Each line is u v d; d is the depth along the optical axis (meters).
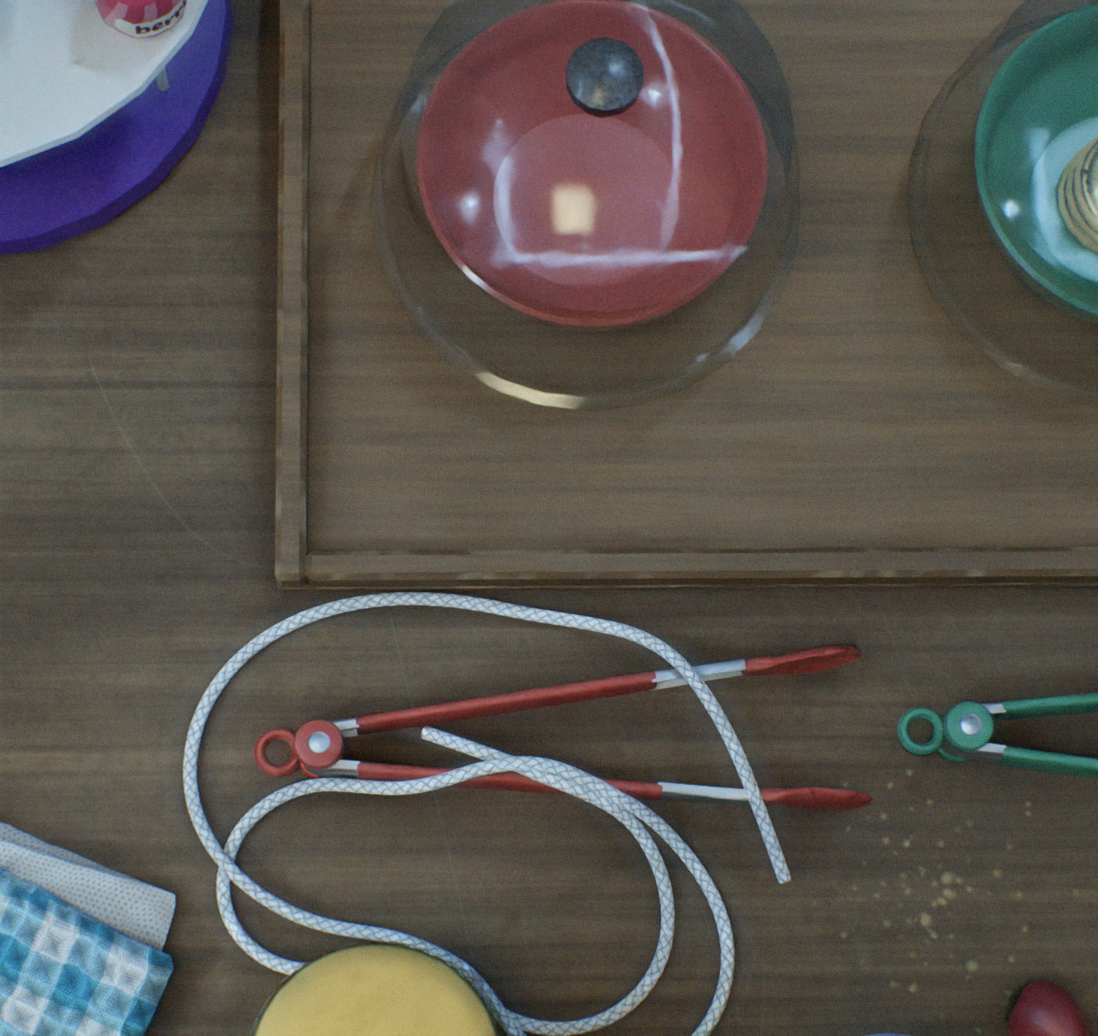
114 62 0.914
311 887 0.958
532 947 0.956
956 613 0.990
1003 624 0.989
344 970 0.832
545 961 0.955
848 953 0.960
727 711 0.978
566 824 0.967
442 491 0.987
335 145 1.016
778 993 0.956
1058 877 0.969
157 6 0.895
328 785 0.955
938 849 0.970
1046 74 1.008
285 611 0.981
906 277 1.012
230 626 0.979
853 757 0.976
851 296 1.010
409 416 0.993
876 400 1.001
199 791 0.964
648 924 0.960
